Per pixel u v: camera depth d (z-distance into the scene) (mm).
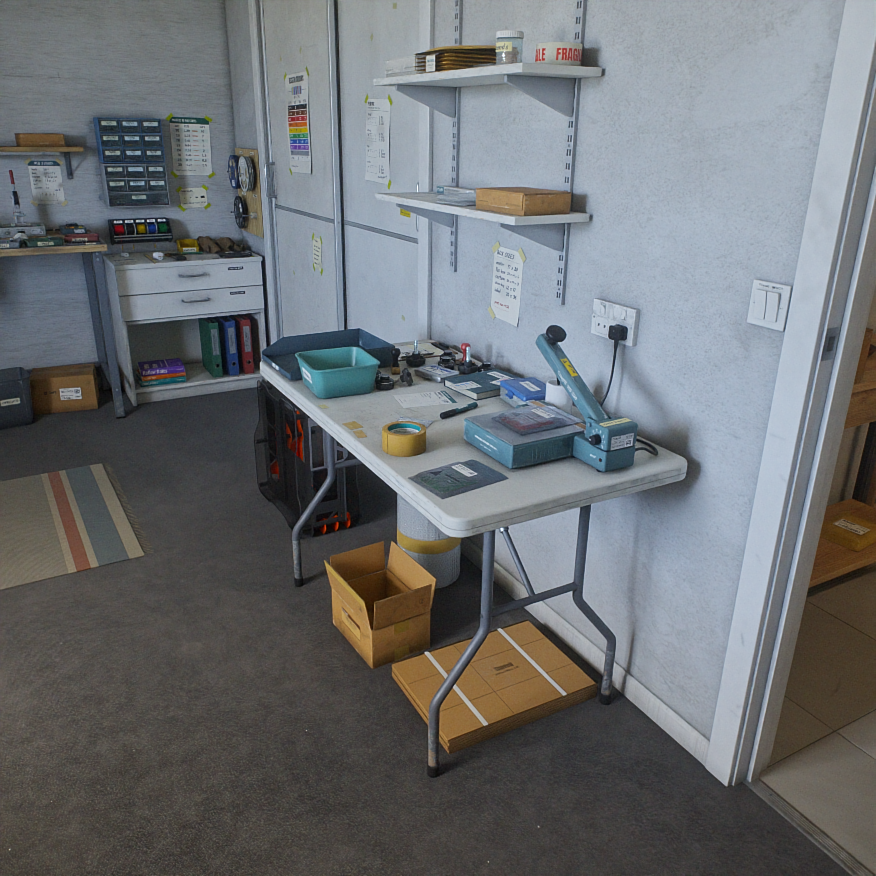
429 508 1490
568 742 1919
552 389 1874
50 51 3820
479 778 1808
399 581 2348
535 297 2148
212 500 3134
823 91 1328
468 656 1734
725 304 1585
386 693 2076
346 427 1853
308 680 2121
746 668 1678
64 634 2297
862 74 1248
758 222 1484
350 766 1837
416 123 2681
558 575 2281
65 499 3115
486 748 1896
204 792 1759
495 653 2170
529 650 2185
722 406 1637
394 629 2162
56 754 1859
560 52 1721
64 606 2430
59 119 3931
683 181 1626
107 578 2584
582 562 1814
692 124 1581
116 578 2584
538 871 1583
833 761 1873
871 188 1324
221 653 2224
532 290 2155
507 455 1616
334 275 3474
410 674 2082
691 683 1863
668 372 1756
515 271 2207
